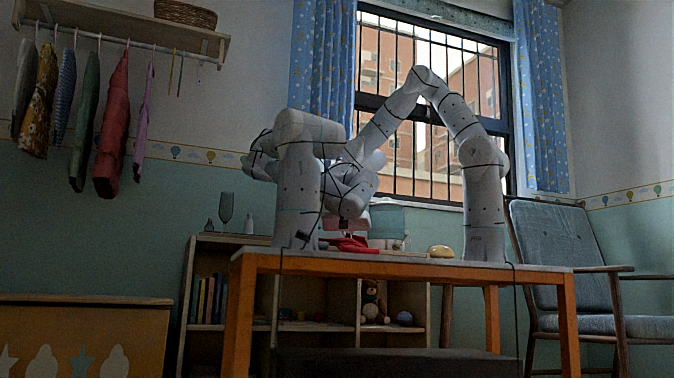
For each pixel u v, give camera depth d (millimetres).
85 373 1395
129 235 1875
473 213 1459
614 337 1682
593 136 2732
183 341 1528
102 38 1793
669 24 2377
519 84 2644
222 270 1957
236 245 1726
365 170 1735
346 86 2189
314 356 1190
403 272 1172
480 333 2372
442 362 1226
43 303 1699
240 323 1031
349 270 1132
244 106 2158
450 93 1682
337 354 1247
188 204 1981
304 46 2182
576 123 2860
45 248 1761
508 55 2871
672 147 2289
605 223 2590
